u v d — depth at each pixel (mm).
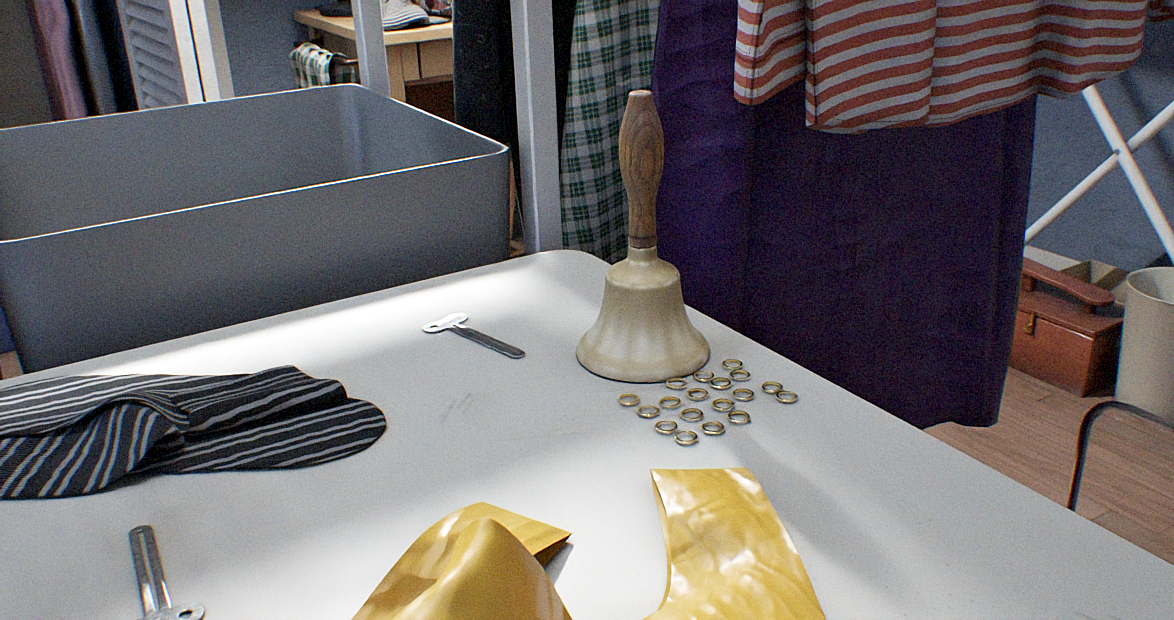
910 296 1008
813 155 879
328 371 608
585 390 575
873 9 684
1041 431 1944
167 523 468
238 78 2294
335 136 1107
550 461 507
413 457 514
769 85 649
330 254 751
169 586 425
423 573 411
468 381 590
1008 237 1054
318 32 2277
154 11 1985
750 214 869
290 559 440
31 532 465
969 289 1040
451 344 638
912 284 1003
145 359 632
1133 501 1724
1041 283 2240
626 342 585
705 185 817
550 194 823
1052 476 1801
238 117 1047
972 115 774
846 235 933
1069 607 396
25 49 2741
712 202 822
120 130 991
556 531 443
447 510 470
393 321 674
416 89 2485
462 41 909
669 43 765
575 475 494
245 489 492
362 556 440
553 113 800
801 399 558
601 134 886
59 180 975
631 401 562
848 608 399
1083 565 419
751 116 803
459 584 310
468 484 490
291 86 2363
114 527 466
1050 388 2102
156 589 422
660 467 498
